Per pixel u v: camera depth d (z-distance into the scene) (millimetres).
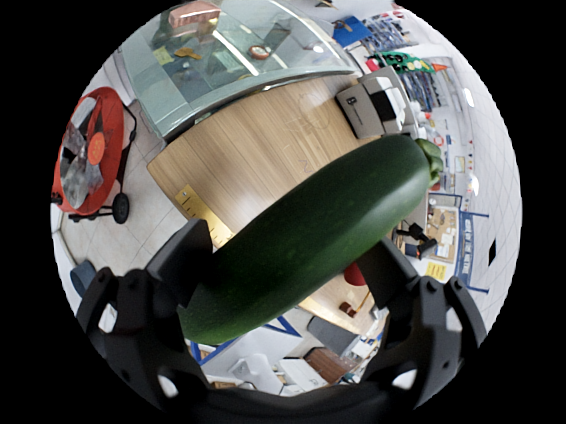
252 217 196
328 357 1651
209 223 165
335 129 270
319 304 305
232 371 354
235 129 168
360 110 245
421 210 497
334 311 354
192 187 150
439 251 2029
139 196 653
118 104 226
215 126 153
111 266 479
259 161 193
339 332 1364
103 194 330
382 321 1053
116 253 528
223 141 162
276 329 497
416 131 311
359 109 245
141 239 677
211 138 153
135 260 639
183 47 66
